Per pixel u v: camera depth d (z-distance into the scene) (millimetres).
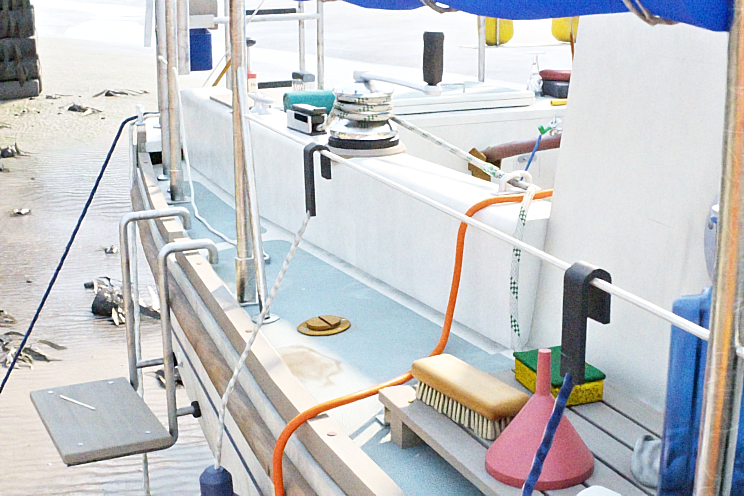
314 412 1295
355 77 2017
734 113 649
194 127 2912
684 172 1307
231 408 1557
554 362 1324
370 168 1915
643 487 1081
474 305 1643
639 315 1372
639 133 1382
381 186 1870
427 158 3432
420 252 1774
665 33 1340
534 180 3635
